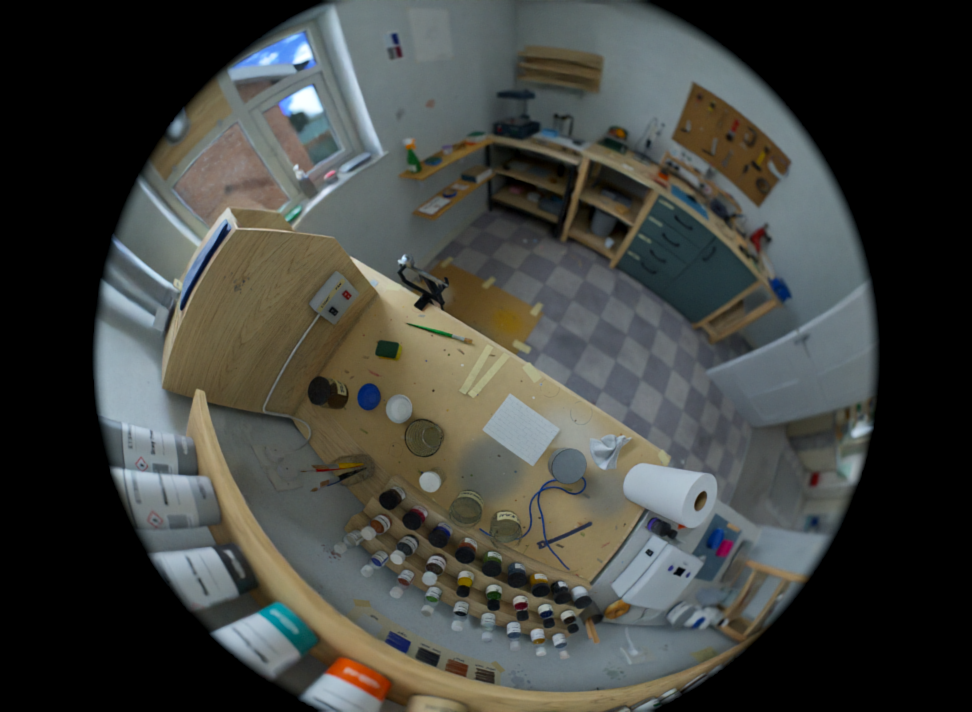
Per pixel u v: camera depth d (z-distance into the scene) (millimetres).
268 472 297
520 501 461
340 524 351
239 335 287
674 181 878
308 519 291
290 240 305
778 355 614
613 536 407
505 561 375
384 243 1252
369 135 672
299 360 488
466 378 557
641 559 344
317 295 438
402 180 1024
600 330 1516
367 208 972
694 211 768
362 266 694
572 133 1168
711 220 757
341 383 539
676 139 665
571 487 463
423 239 1544
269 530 186
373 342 599
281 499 275
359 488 477
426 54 372
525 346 1503
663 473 344
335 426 529
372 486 479
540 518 443
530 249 1762
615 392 1377
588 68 520
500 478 481
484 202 1863
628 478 443
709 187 738
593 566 382
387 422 530
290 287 366
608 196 1285
